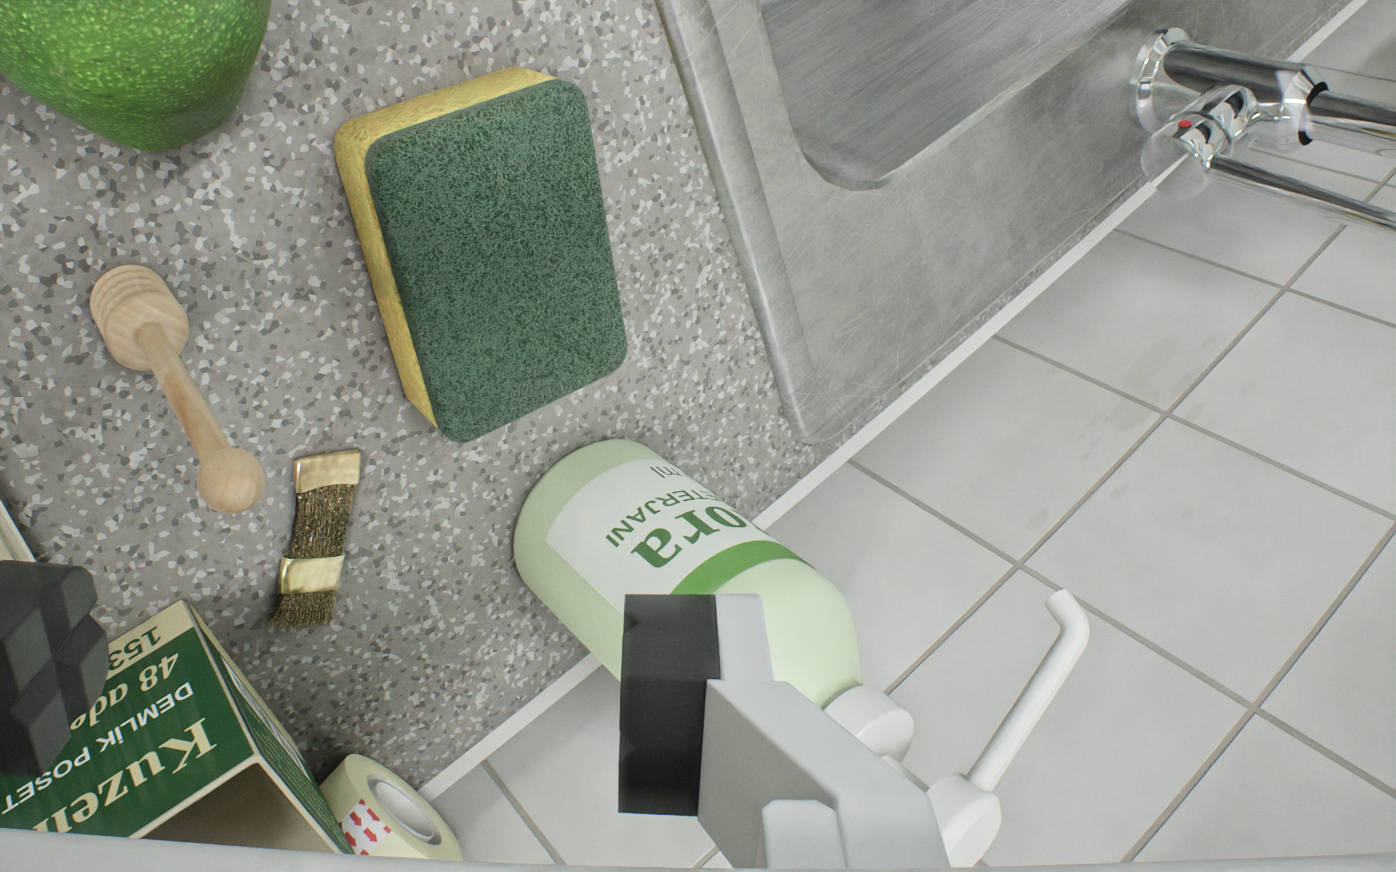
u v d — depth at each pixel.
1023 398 0.466
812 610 0.306
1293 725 0.319
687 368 0.398
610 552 0.335
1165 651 0.354
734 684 0.097
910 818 0.080
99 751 0.265
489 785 0.395
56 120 0.243
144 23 0.182
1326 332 0.439
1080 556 0.394
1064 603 0.270
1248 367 0.438
